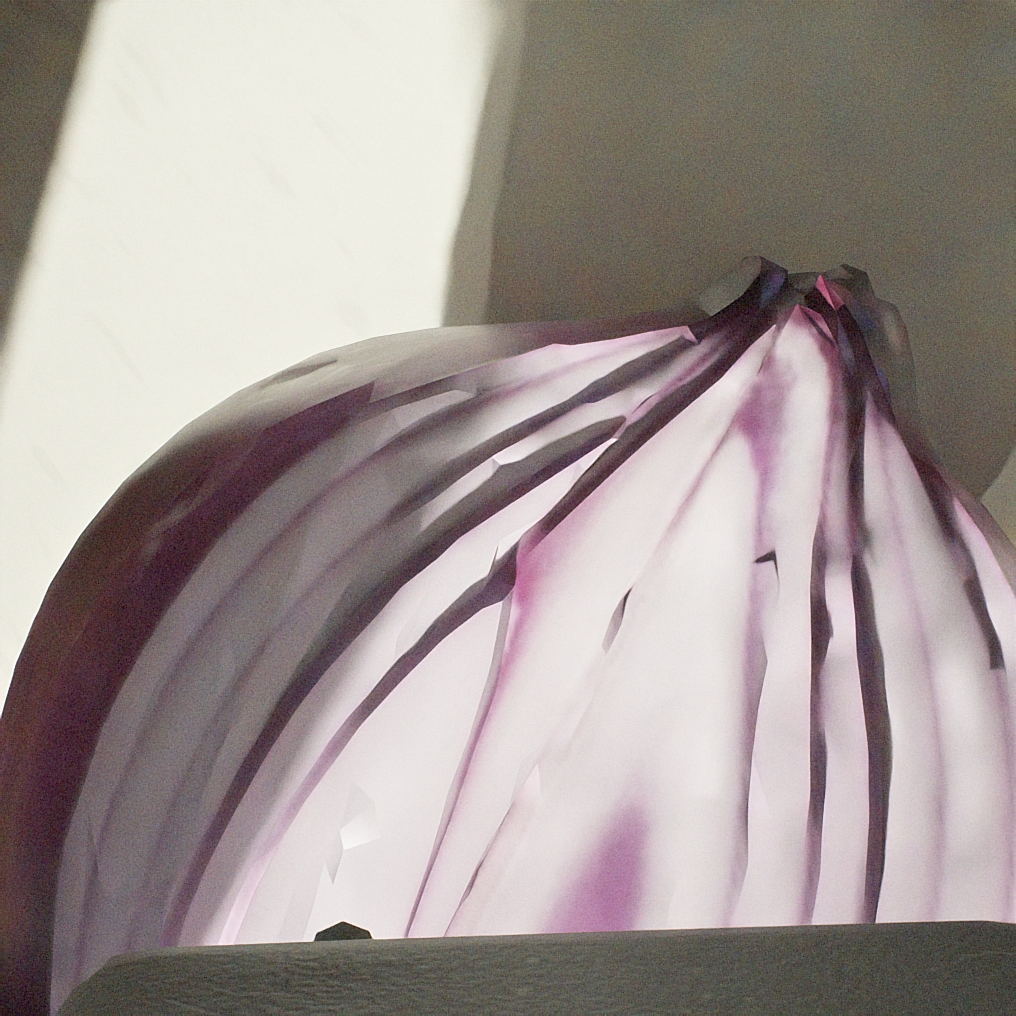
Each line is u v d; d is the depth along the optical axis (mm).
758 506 177
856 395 177
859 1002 84
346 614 167
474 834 176
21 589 219
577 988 86
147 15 220
